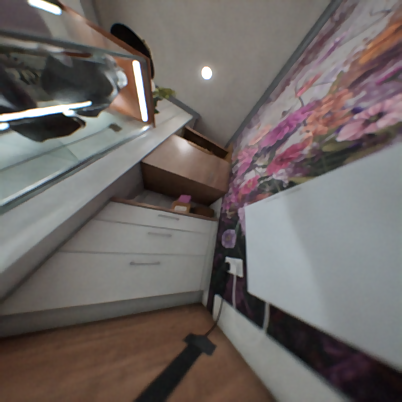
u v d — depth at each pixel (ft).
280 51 3.390
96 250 1.610
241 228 2.030
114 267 1.615
